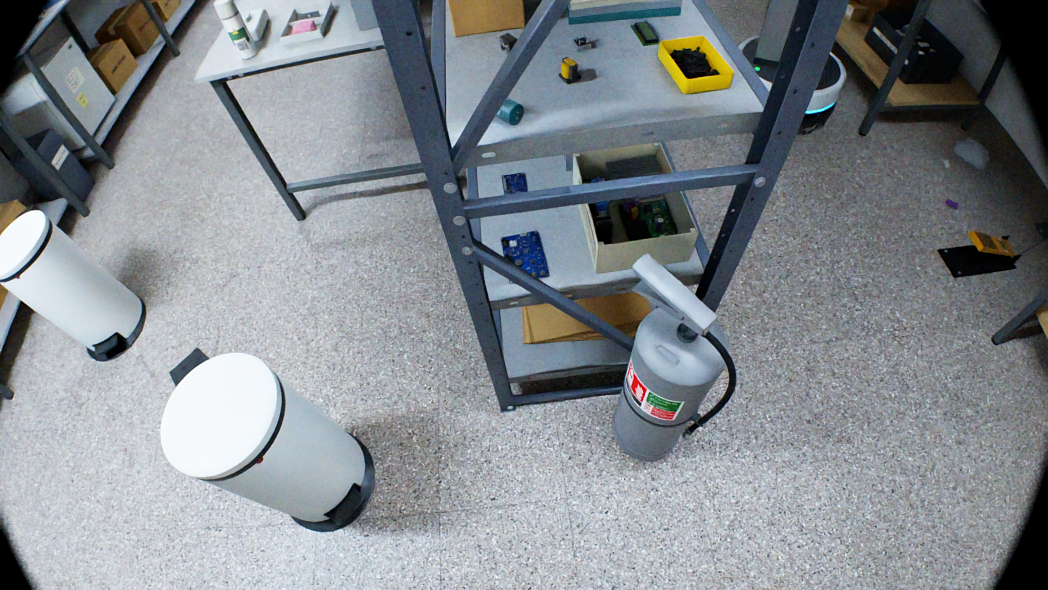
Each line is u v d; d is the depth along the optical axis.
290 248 2.130
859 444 1.451
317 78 2.873
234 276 2.076
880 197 1.973
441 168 0.742
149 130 2.818
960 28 2.057
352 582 1.389
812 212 1.961
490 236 1.262
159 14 3.367
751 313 1.739
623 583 1.325
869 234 1.875
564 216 1.275
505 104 0.772
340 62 2.945
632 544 1.378
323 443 1.284
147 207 2.408
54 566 1.445
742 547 1.339
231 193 2.379
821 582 1.261
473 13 0.924
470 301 1.056
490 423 1.615
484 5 0.912
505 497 1.485
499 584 1.355
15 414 1.802
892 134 2.177
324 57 1.584
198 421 1.052
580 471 1.505
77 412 1.782
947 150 2.096
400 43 0.572
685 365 1.004
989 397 1.465
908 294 1.712
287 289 2.006
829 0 0.554
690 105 0.781
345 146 2.476
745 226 0.924
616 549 1.376
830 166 2.093
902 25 2.221
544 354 1.565
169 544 1.481
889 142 2.149
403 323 1.860
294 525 1.492
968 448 1.390
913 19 1.689
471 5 0.910
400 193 2.245
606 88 0.824
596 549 1.381
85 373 1.881
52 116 2.341
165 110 2.921
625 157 1.278
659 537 1.380
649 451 1.422
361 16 1.529
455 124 0.809
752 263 1.854
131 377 1.848
